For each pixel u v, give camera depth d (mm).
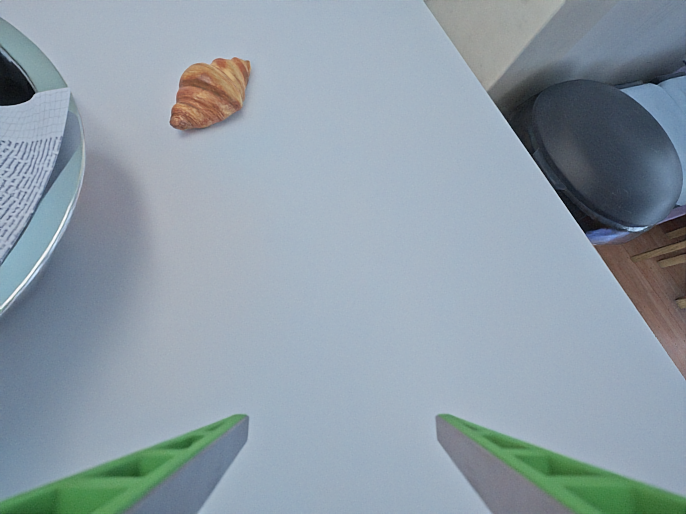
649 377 391
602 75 935
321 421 271
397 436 284
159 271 277
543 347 363
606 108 589
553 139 582
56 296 250
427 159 418
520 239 414
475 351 337
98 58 335
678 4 733
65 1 348
